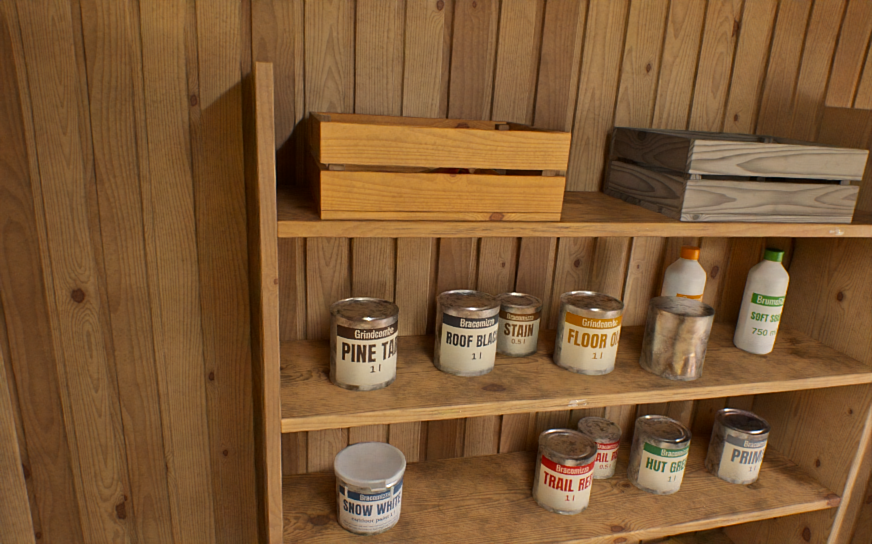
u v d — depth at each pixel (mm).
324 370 1079
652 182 1073
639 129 1193
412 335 1251
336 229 846
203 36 995
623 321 1382
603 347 1112
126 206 1046
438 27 1084
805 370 1207
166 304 1115
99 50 963
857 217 1163
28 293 1048
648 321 1155
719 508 1260
